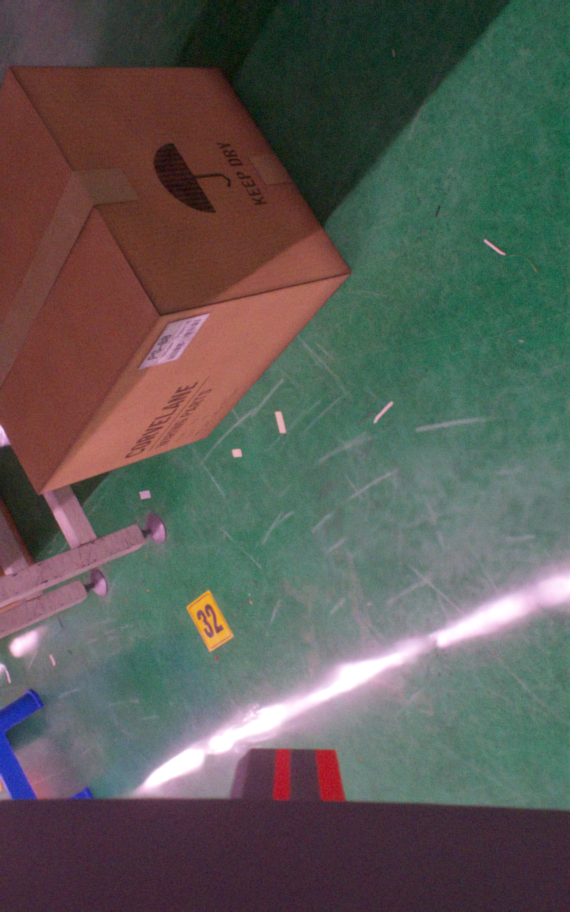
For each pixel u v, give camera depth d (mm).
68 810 81
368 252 1226
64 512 1679
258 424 1482
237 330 1212
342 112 1198
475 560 1236
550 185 1023
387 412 1276
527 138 1029
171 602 1817
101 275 1104
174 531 1743
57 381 1244
